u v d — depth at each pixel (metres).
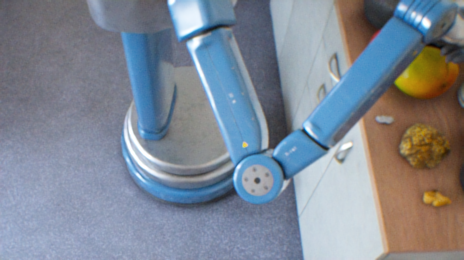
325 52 1.485
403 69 0.874
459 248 1.040
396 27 0.836
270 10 2.447
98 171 2.216
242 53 2.367
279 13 2.145
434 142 1.094
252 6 2.470
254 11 2.456
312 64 1.642
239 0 2.494
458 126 1.145
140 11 1.200
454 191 1.088
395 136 1.155
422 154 1.099
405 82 1.129
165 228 2.076
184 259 2.015
